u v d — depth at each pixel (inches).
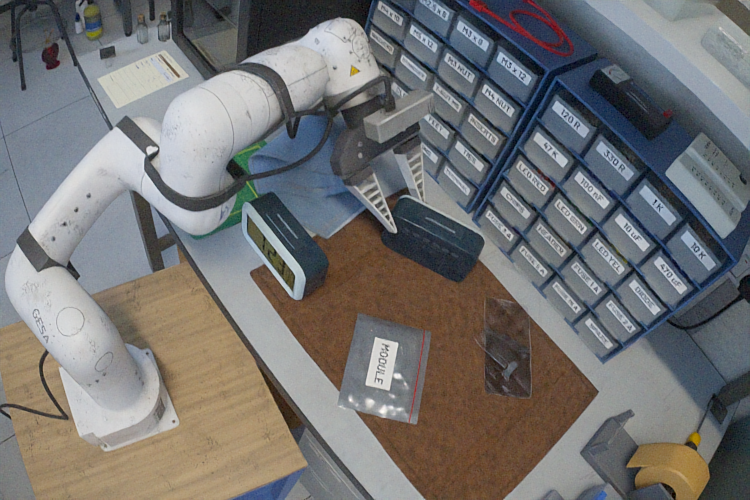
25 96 72.24
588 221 26.87
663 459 20.91
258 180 29.13
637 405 26.86
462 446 23.65
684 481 19.42
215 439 26.57
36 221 18.57
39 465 22.76
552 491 22.35
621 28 14.30
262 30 26.25
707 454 25.70
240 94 17.84
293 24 27.43
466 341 26.92
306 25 28.19
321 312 26.15
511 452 23.89
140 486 23.96
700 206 19.11
